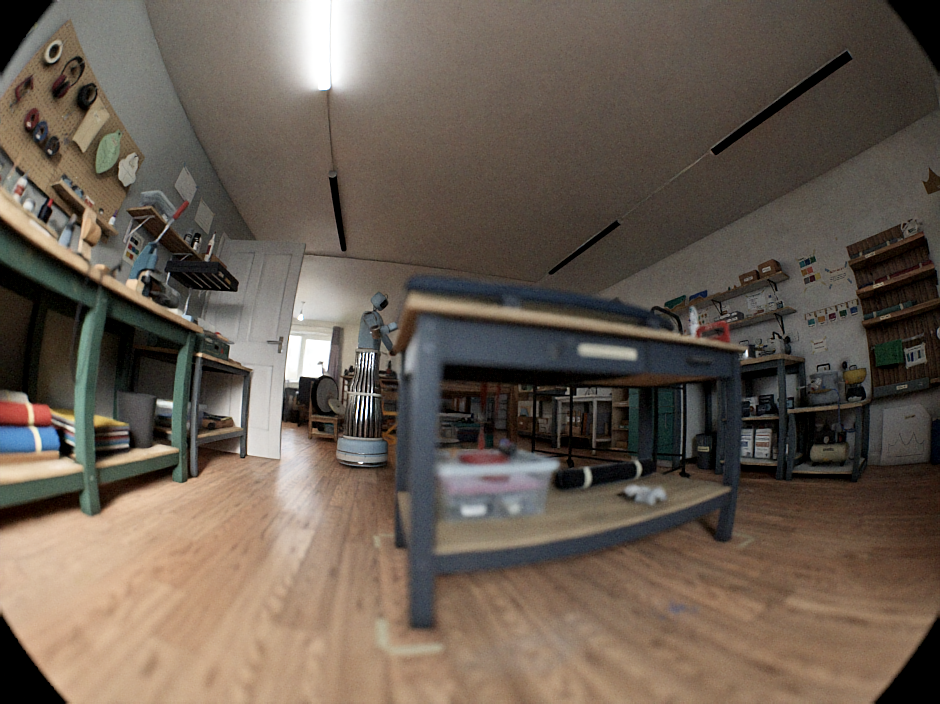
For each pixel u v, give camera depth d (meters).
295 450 3.030
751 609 0.446
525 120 1.857
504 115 1.827
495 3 1.016
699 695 0.247
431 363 0.725
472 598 0.766
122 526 0.588
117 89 0.630
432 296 0.853
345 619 0.591
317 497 1.611
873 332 1.157
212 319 2.450
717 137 1.617
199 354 1.539
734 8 0.637
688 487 1.061
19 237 0.226
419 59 1.387
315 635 0.497
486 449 2.530
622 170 2.228
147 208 1.180
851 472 0.969
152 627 0.276
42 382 0.596
